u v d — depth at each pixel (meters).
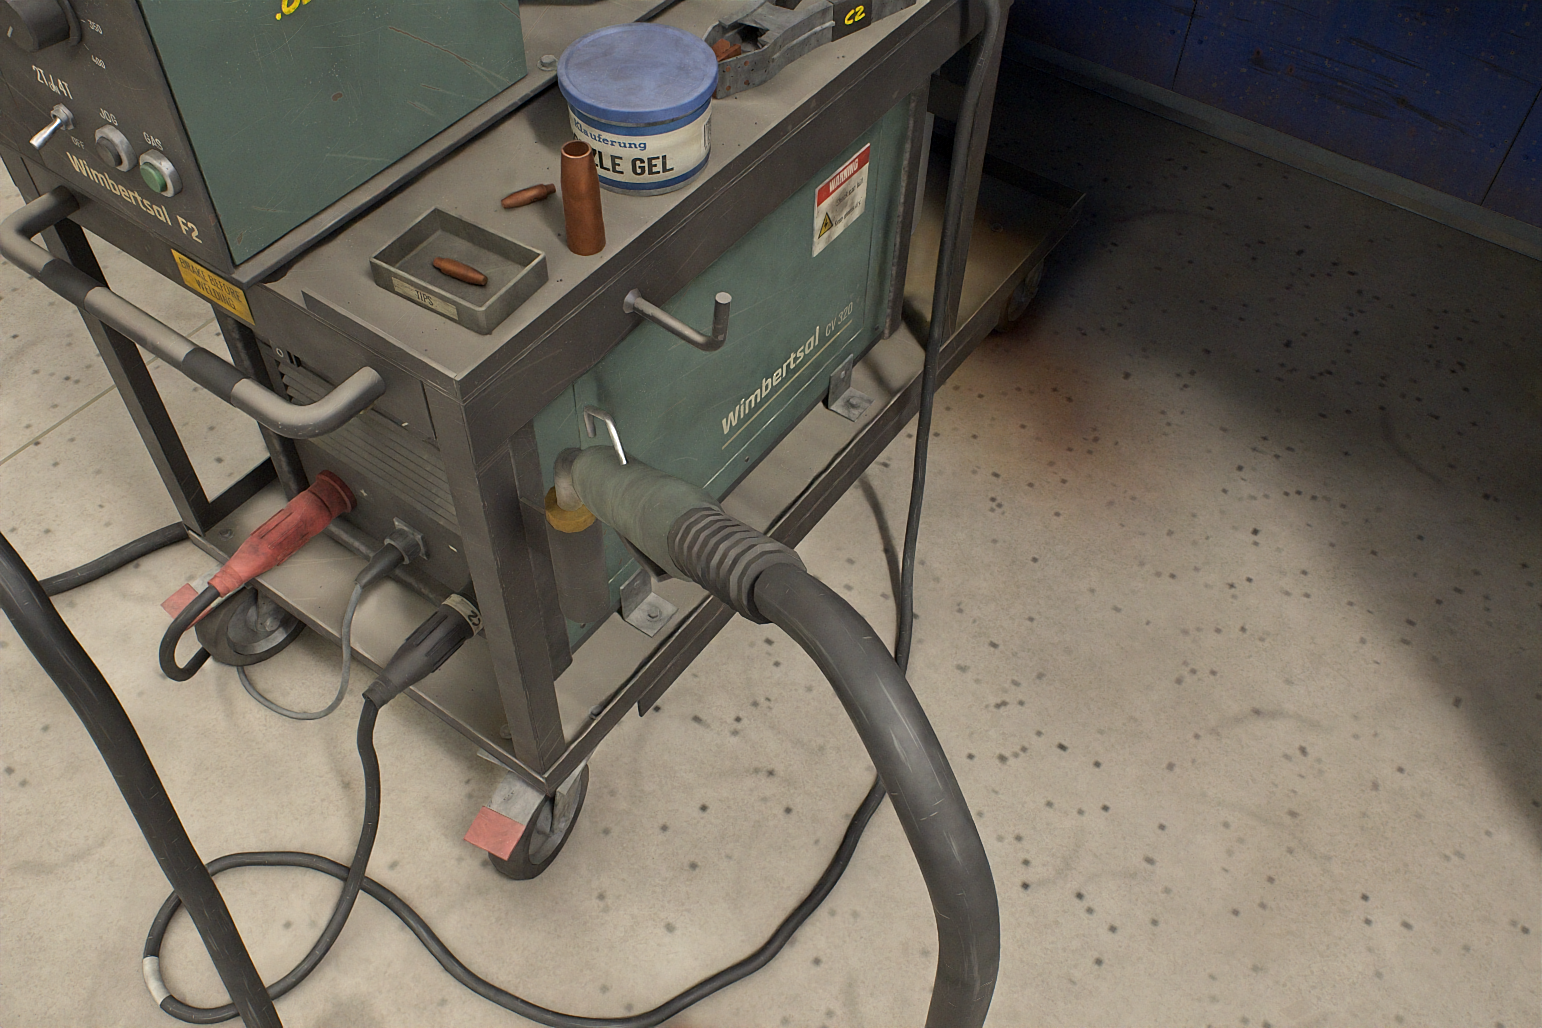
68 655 0.734
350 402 0.805
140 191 0.808
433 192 0.897
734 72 0.962
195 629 1.330
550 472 1.021
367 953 1.206
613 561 1.179
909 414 1.461
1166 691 1.397
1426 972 1.210
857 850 1.277
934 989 0.511
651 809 1.301
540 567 1.068
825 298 1.294
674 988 1.190
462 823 1.288
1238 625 1.452
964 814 0.428
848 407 1.429
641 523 0.588
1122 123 2.050
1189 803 1.315
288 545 1.189
